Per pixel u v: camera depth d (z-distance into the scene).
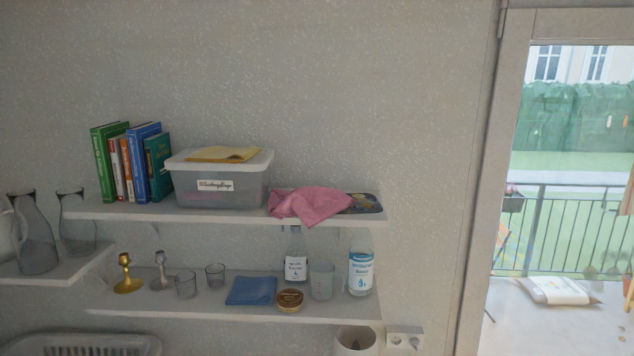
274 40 1.071
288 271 1.206
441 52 1.058
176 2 1.053
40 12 1.081
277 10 1.046
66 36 1.098
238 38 1.074
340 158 1.170
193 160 0.987
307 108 1.126
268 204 1.035
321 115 1.131
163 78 1.121
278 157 1.179
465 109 1.104
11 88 1.154
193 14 1.061
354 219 0.971
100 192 1.151
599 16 0.993
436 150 1.146
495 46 1.046
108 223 1.284
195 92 1.129
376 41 1.058
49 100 1.160
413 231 1.235
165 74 1.117
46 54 1.117
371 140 1.147
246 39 1.074
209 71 1.107
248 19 1.057
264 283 1.203
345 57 1.075
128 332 1.425
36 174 1.240
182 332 1.412
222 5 1.049
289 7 1.042
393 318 1.345
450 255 1.255
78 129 1.184
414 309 1.328
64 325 1.429
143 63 1.110
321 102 1.119
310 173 1.190
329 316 1.076
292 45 1.073
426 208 1.207
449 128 1.123
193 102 1.139
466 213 1.205
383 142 1.147
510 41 1.022
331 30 1.055
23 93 1.157
